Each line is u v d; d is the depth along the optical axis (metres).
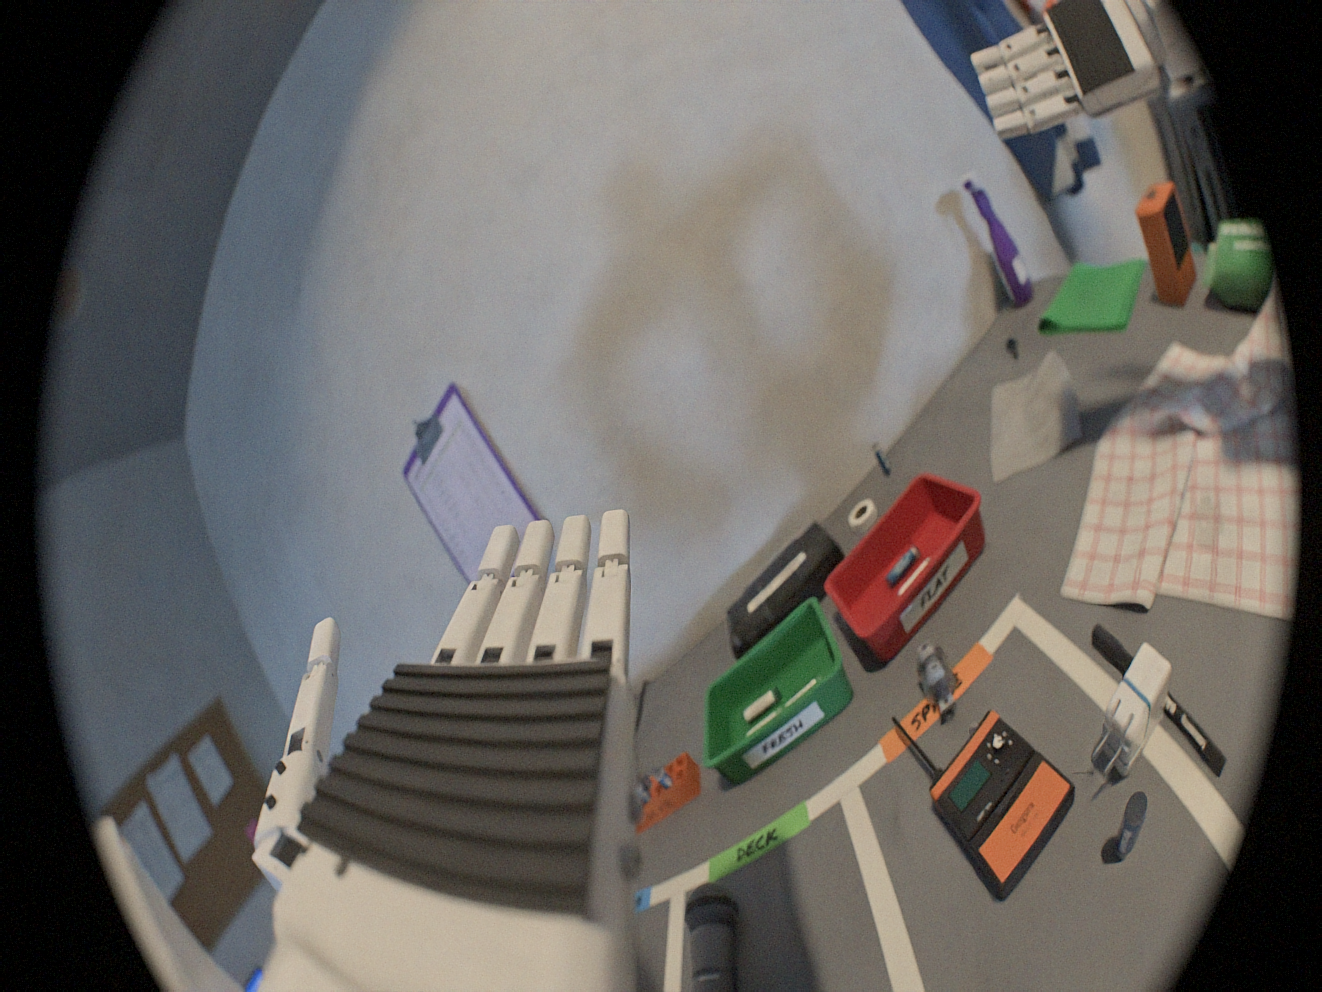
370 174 0.600
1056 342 0.335
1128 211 0.381
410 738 0.071
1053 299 0.380
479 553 0.714
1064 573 0.196
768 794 0.329
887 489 0.531
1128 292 0.205
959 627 0.275
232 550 0.909
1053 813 0.101
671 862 0.345
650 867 0.359
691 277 0.609
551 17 0.513
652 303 0.623
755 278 0.599
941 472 0.438
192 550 0.807
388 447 0.721
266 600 0.911
